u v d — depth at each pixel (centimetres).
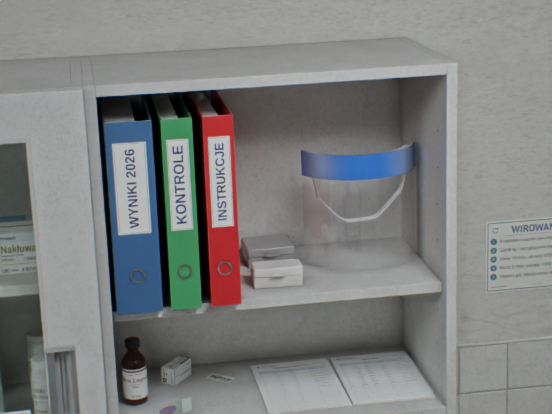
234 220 203.6
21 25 220.2
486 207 243.7
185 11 224.2
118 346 236.9
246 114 229.1
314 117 231.4
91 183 198.0
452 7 232.1
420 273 219.3
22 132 192.1
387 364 236.3
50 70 209.0
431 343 225.2
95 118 195.3
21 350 234.0
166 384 232.0
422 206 223.7
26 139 192.4
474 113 238.2
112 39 223.4
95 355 203.5
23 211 227.1
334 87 230.5
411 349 239.9
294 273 214.4
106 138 196.6
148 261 203.0
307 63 207.4
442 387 220.3
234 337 240.3
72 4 220.6
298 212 235.8
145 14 223.2
